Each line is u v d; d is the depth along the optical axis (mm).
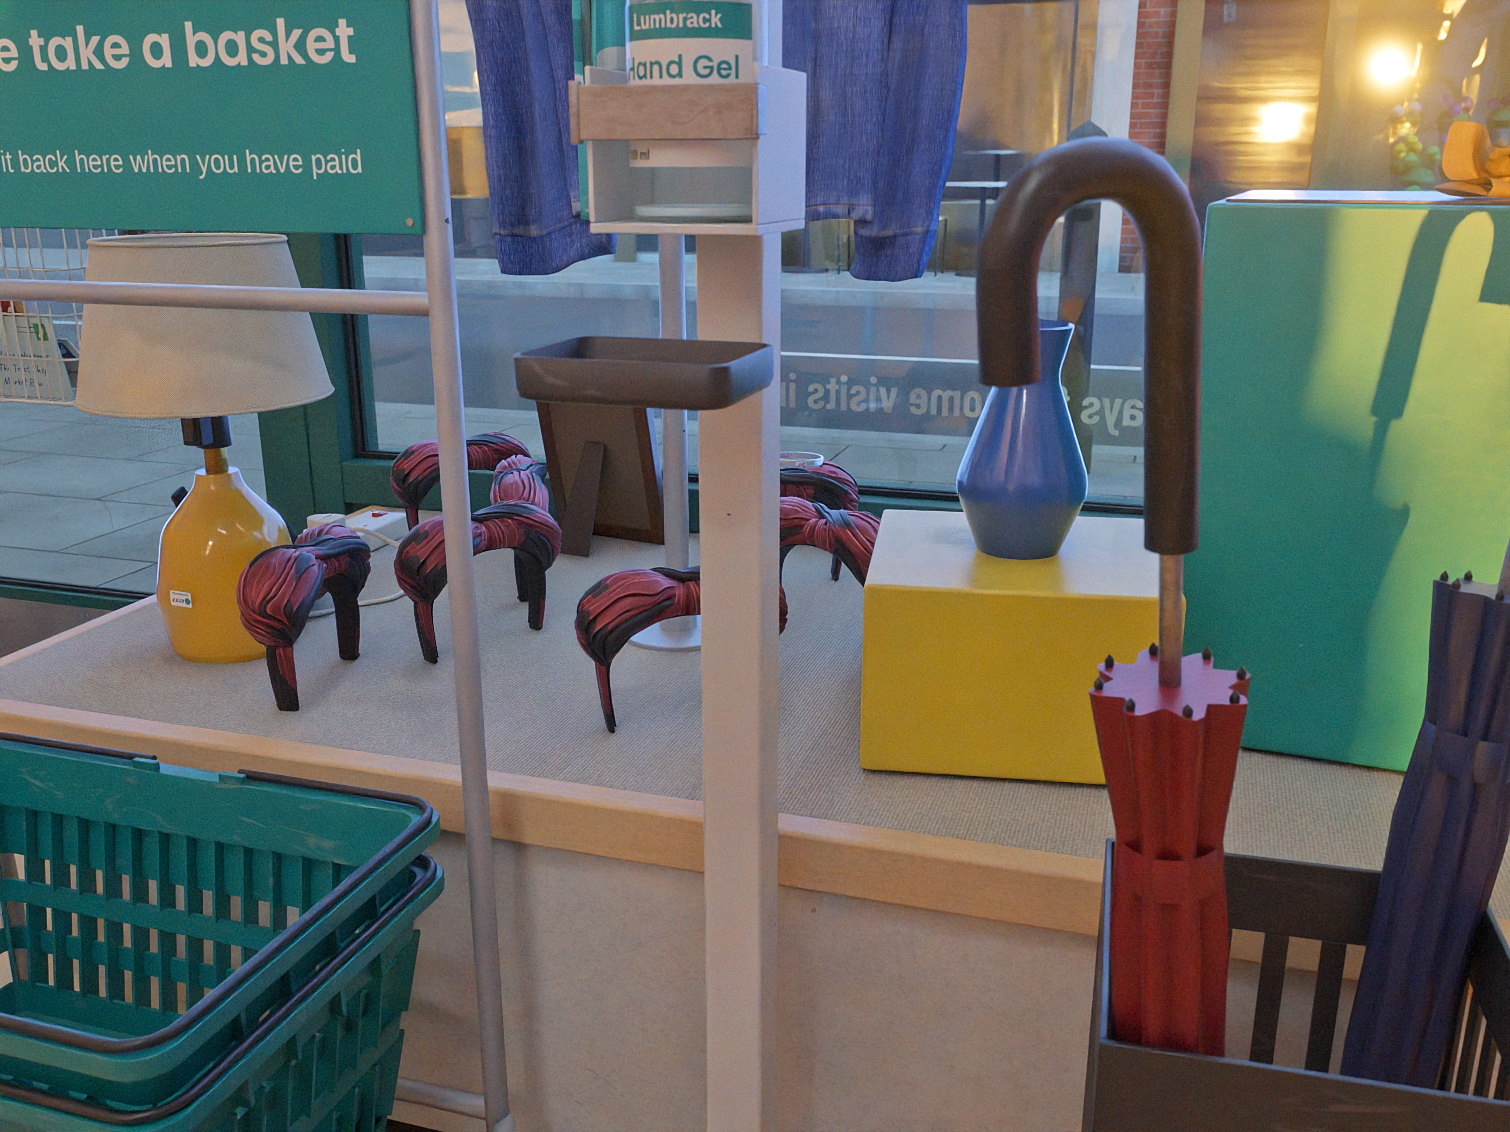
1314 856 953
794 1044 1050
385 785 1086
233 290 923
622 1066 1108
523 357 632
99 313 1198
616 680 1276
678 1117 1105
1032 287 481
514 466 1543
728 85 642
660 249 1287
